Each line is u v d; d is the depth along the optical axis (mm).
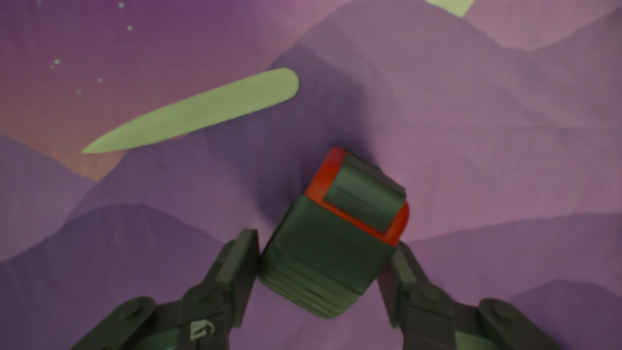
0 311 200
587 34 143
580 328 163
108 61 168
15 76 175
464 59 150
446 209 161
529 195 156
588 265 158
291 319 179
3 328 202
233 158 169
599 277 158
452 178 158
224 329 67
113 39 166
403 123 157
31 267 193
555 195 154
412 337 60
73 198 182
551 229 157
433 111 155
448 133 155
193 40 162
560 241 157
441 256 165
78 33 168
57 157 180
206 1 158
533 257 160
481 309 73
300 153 165
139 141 168
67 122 176
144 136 167
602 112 147
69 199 183
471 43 149
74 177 180
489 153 155
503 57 148
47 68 173
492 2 145
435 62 151
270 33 157
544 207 156
